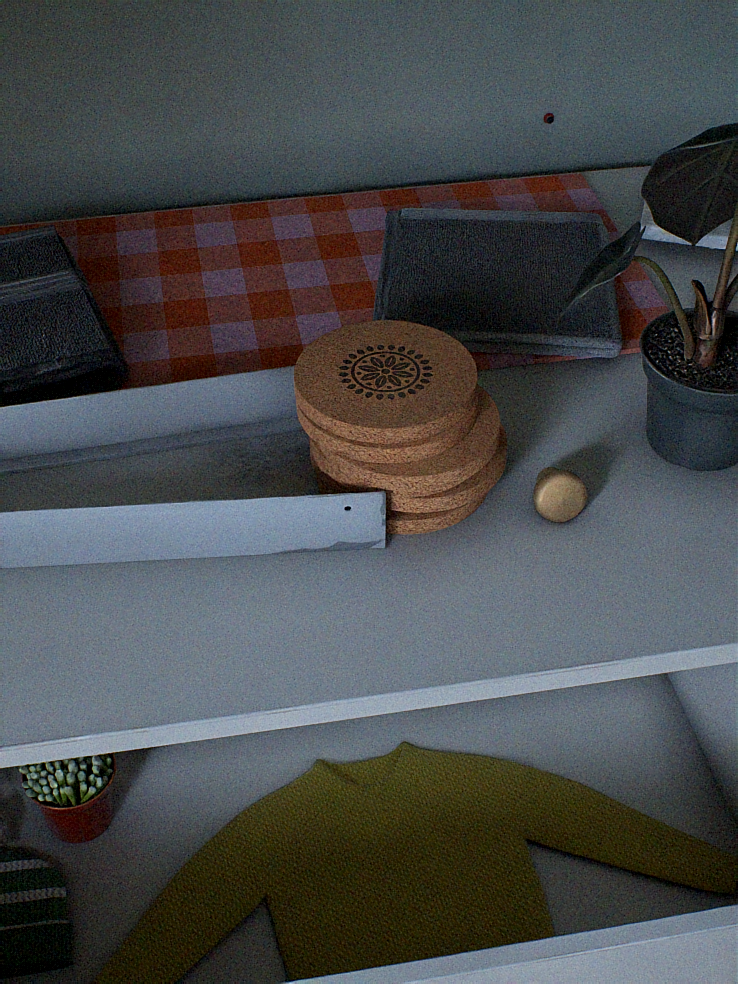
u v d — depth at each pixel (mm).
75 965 1105
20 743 614
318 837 1192
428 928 1122
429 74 991
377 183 1044
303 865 1170
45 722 624
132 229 966
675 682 1325
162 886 1163
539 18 977
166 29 933
